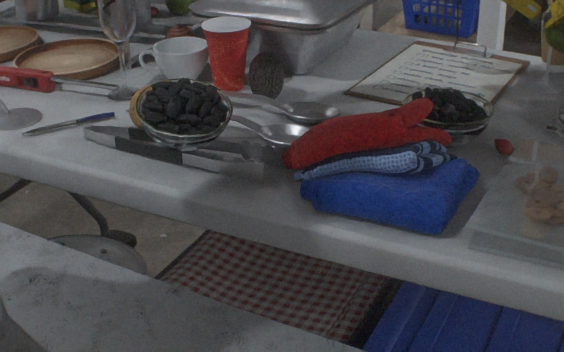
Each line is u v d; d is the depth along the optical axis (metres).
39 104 1.240
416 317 1.330
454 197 0.894
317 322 1.365
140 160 1.052
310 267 1.519
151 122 1.000
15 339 0.844
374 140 0.928
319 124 1.029
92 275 0.955
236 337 0.848
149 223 2.382
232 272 1.501
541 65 1.377
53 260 0.985
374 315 1.406
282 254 1.560
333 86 1.283
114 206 2.477
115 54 1.429
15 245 1.017
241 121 1.104
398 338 1.282
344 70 1.351
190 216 0.975
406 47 1.462
